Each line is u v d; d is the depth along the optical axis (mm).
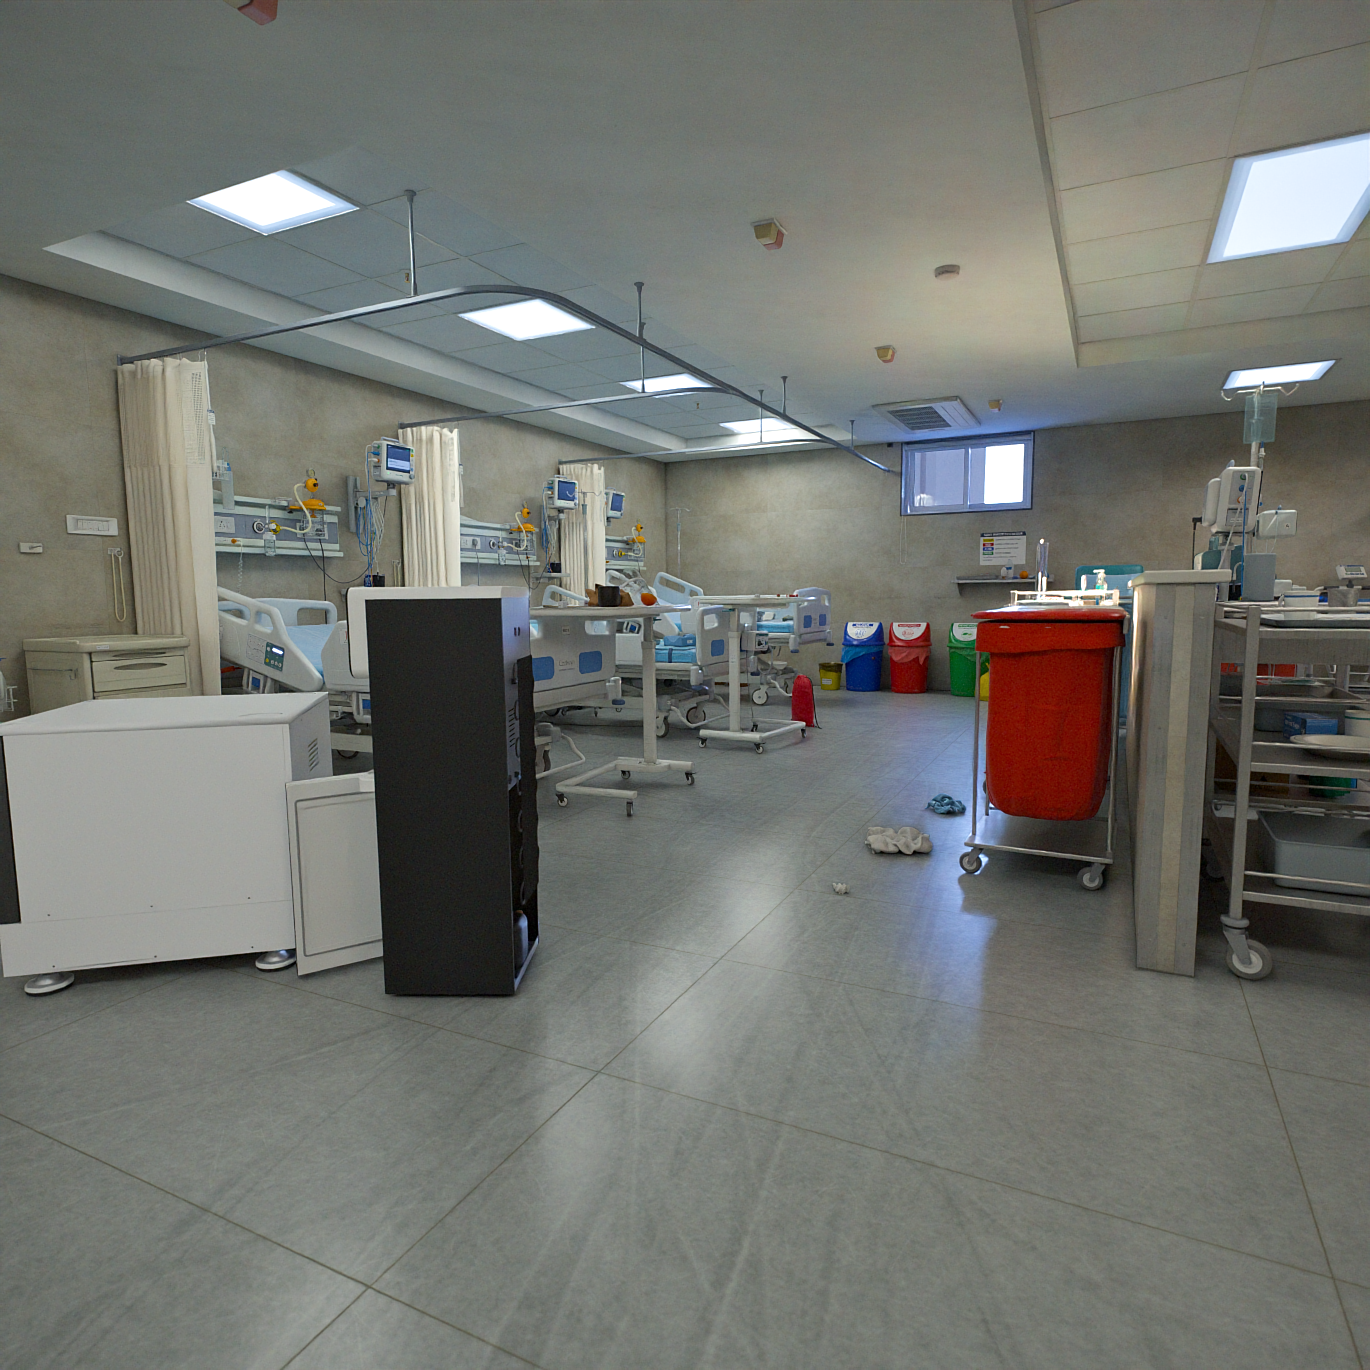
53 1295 1203
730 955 2295
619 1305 1171
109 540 4299
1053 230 3538
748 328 4727
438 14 2163
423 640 1963
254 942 2197
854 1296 1182
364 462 5718
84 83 2443
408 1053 1821
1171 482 7368
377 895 2263
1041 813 2838
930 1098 1640
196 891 2153
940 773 4567
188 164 2896
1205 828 2813
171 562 4224
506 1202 1372
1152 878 2156
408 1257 1261
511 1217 1338
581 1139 1527
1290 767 2045
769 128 2704
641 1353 1097
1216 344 5301
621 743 5596
